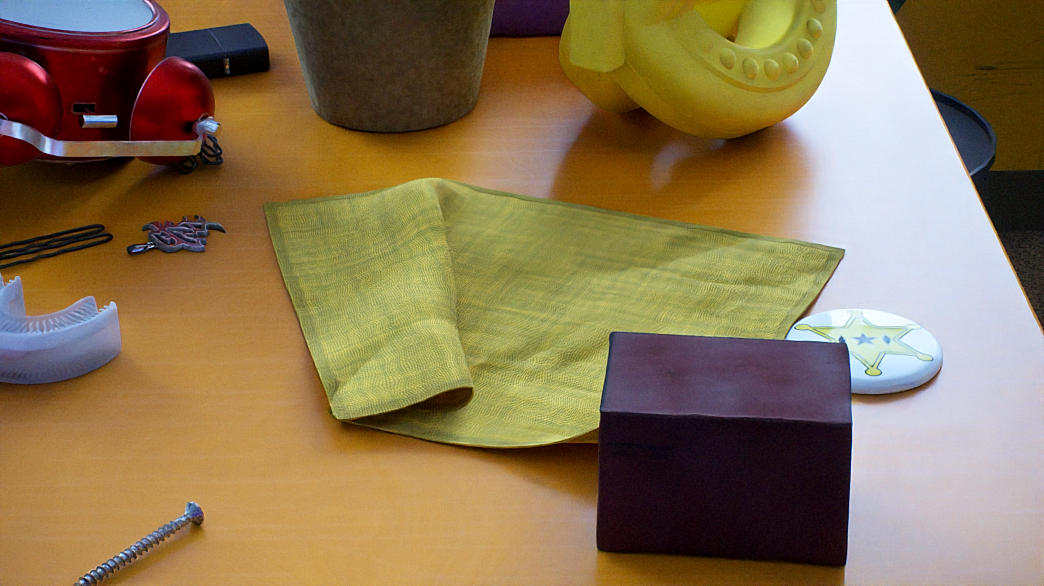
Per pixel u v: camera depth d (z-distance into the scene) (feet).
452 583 2.018
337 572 2.036
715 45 2.815
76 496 2.161
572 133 2.991
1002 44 7.759
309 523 2.112
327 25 2.907
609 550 2.060
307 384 2.361
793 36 2.940
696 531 2.036
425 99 2.971
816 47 2.971
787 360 2.065
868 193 2.801
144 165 2.904
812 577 2.022
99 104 2.801
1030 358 2.399
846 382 2.025
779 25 2.977
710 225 2.719
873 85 3.141
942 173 2.856
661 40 2.756
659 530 2.040
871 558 2.049
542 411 2.296
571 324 2.470
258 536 2.093
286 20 3.414
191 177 2.867
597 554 2.059
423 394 2.271
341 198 2.793
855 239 2.678
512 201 2.780
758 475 1.998
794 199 2.787
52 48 2.731
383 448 2.238
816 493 1.998
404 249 2.595
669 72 2.772
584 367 2.380
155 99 2.780
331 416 2.299
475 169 2.883
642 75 2.791
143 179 2.862
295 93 3.134
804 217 2.737
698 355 2.076
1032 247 7.989
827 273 2.585
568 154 2.925
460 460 2.216
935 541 2.074
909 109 3.057
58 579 2.031
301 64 3.031
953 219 2.727
